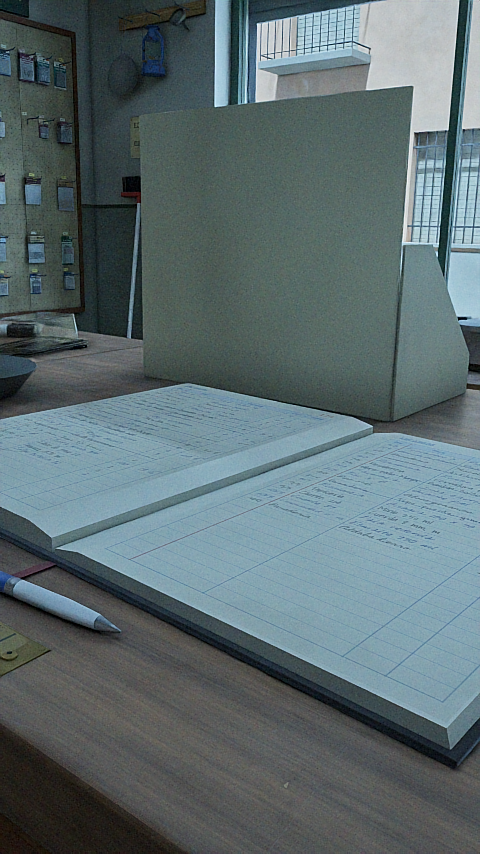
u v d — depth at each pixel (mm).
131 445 503
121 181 4149
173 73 3778
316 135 629
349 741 238
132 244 4189
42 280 4094
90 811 219
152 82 3875
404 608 302
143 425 554
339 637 280
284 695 261
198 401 635
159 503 415
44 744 235
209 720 247
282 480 454
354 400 656
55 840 235
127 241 4209
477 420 652
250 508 407
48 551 365
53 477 436
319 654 268
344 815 208
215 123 692
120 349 993
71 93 4033
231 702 257
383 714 246
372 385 642
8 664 275
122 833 211
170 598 309
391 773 225
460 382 750
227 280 719
